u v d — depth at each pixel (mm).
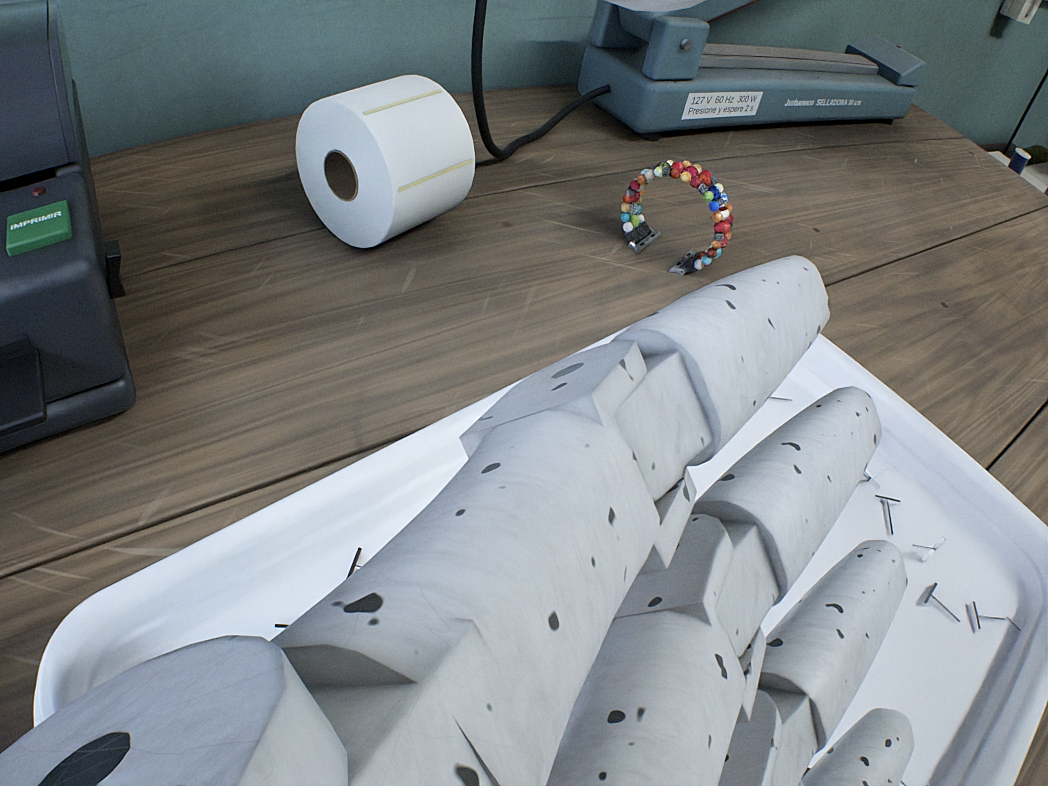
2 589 188
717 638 52
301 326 300
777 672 67
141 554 210
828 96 571
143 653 117
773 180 493
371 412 272
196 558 120
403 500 150
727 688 50
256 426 257
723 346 60
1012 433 333
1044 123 1359
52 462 227
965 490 174
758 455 74
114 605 110
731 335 61
